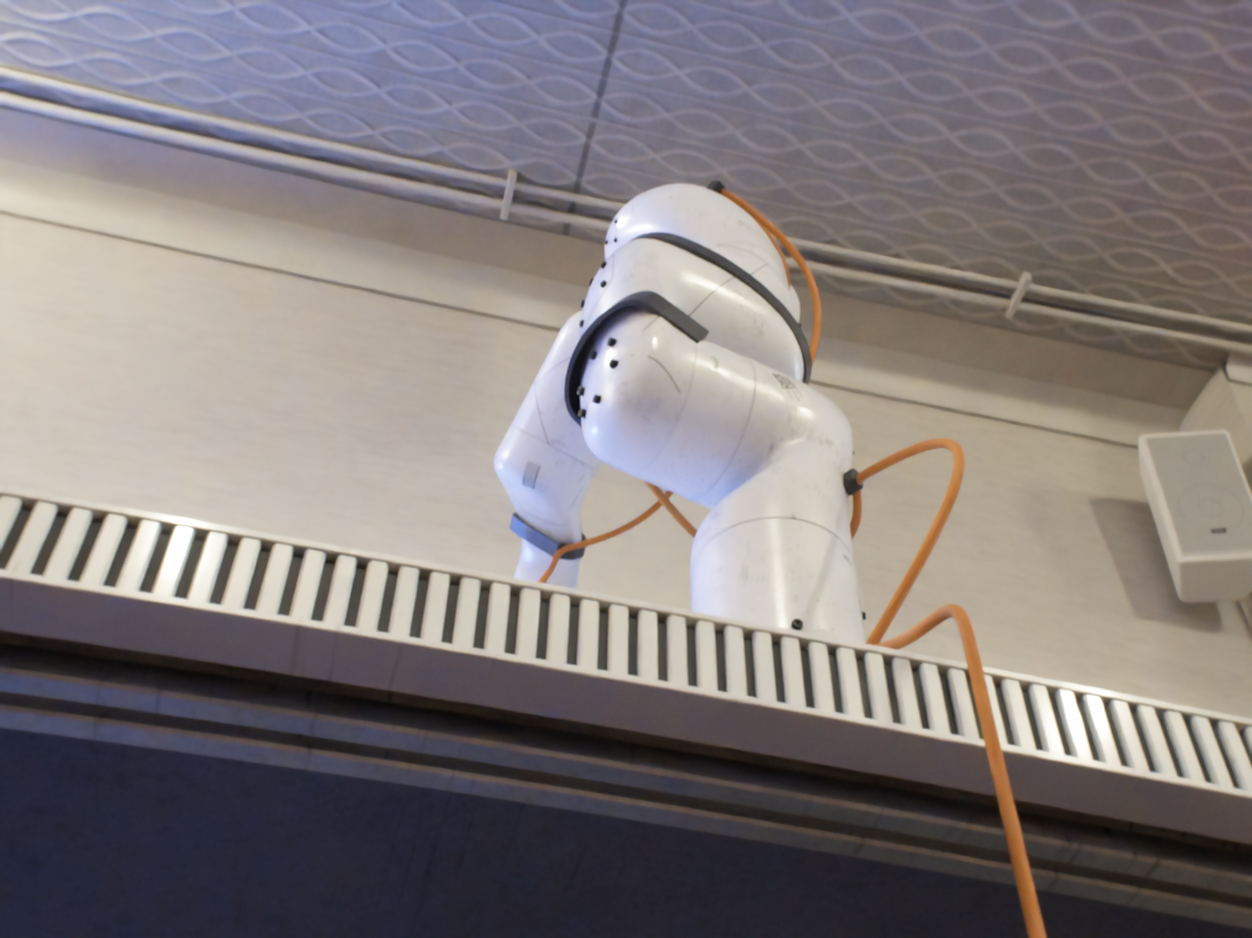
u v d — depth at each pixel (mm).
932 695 613
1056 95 3138
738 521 815
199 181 3277
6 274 3111
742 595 774
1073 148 3221
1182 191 3295
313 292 3325
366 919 736
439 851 698
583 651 579
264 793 667
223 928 740
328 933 745
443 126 3185
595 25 3030
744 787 604
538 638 582
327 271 3374
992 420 3630
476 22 3028
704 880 714
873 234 3365
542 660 569
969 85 3121
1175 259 3414
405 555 2813
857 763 607
